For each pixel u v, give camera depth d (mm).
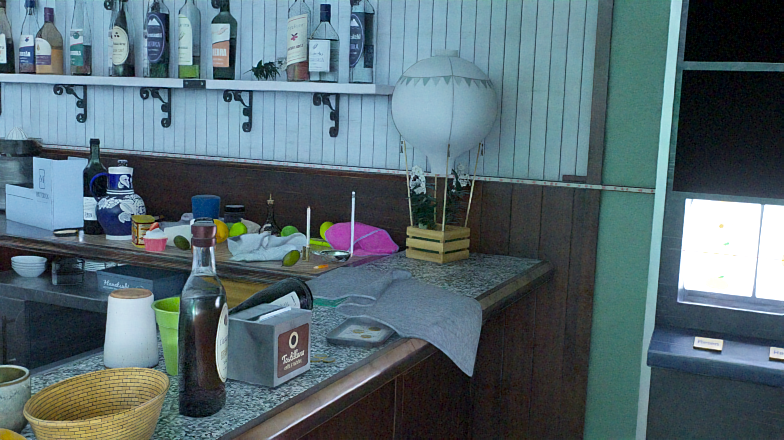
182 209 3082
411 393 2260
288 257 2320
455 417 2585
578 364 2541
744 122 1864
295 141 2880
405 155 2475
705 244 1929
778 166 1842
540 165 2538
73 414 1156
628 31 2393
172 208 3101
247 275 2322
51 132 3334
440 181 2676
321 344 1601
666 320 1963
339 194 2808
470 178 2617
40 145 3214
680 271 1973
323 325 1736
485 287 2150
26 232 2743
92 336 2965
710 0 1881
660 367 1905
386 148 2746
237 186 2972
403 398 2189
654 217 1947
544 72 2504
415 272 2306
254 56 2912
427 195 2700
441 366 2440
